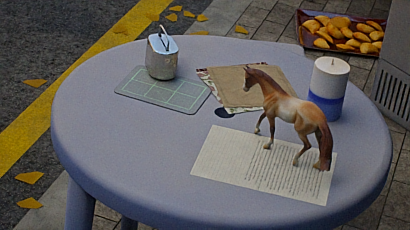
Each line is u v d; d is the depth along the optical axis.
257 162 1.674
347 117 1.849
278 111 1.655
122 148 1.664
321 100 1.802
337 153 1.731
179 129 1.741
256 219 1.531
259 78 1.662
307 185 1.629
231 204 1.557
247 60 2.011
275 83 1.655
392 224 2.665
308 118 1.610
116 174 1.593
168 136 1.716
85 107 1.770
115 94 1.824
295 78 1.965
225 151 1.694
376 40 3.704
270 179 1.633
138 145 1.679
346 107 1.884
